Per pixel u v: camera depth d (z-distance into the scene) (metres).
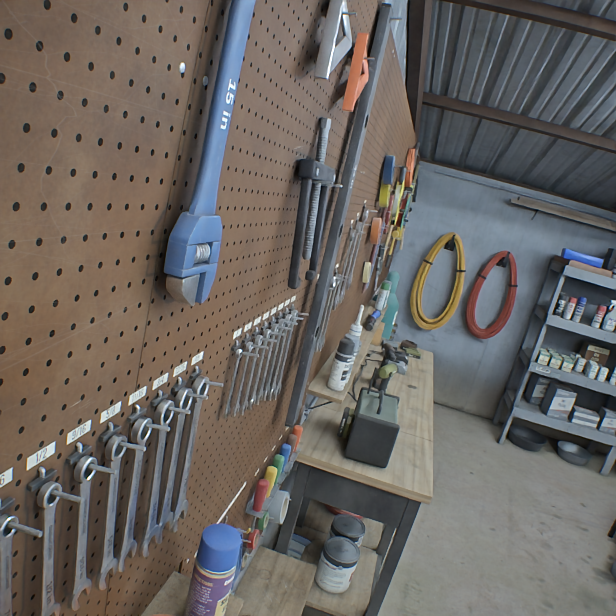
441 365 5.320
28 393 0.372
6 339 0.334
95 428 0.485
